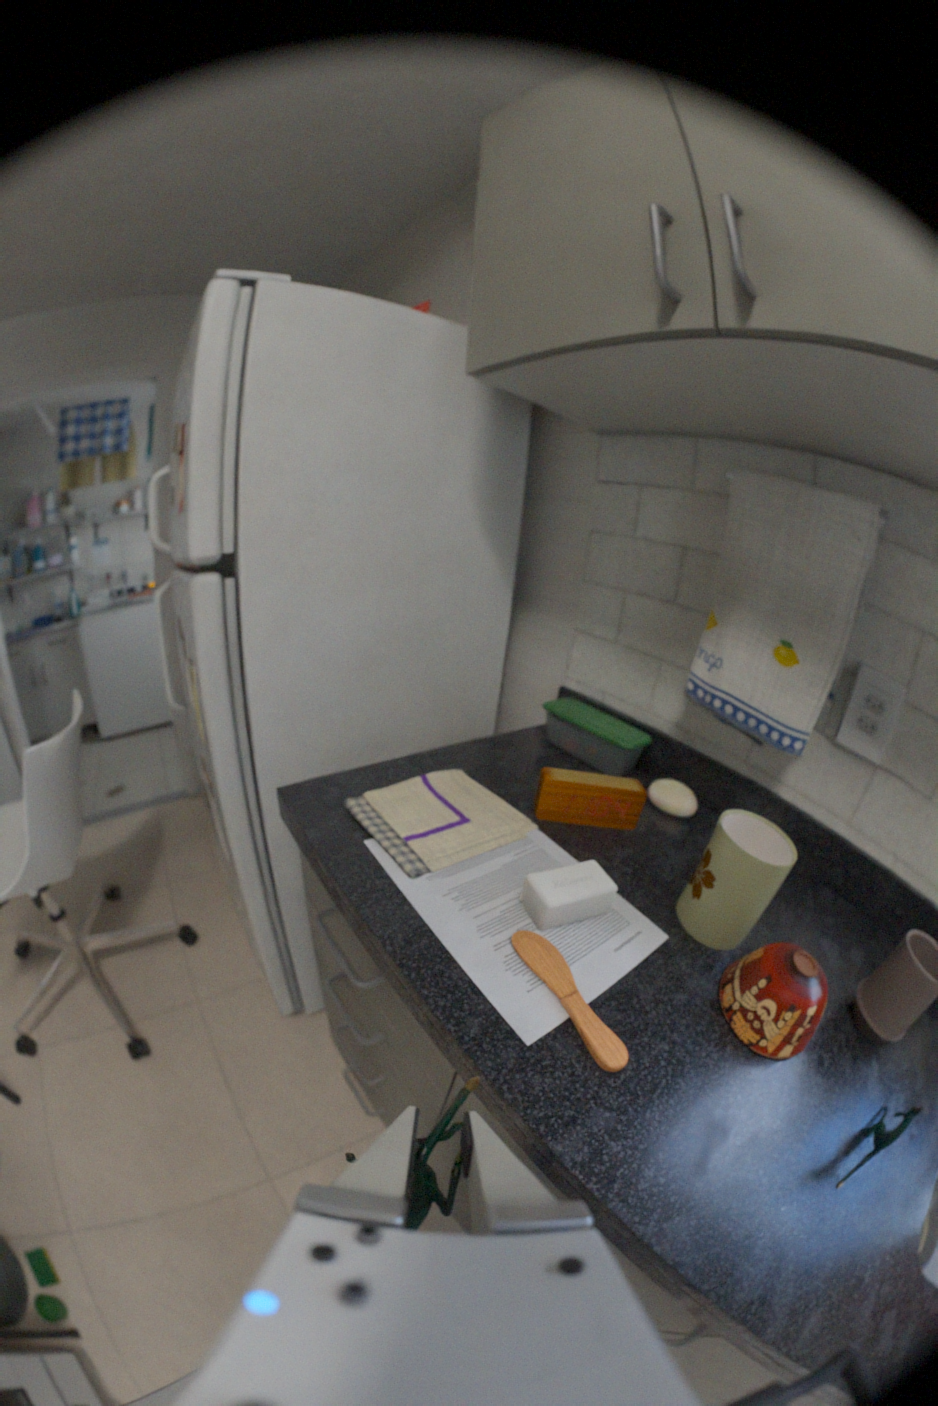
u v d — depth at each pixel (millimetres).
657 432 484
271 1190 727
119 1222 533
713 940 382
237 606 588
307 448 490
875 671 345
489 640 863
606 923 419
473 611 804
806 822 480
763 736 474
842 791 433
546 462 700
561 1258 56
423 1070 471
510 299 300
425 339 455
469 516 690
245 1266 536
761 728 473
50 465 1805
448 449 597
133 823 1894
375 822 538
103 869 1598
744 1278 107
